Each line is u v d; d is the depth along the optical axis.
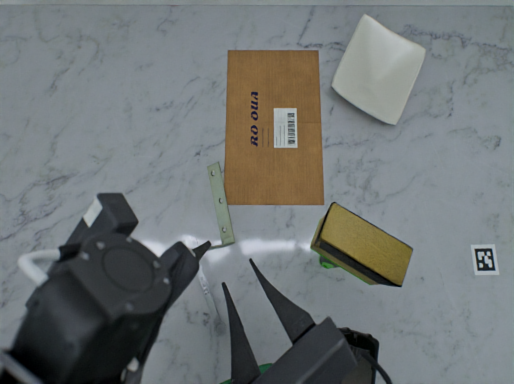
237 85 0.663
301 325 0.319
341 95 0.609
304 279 0.587
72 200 0.617
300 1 0.697
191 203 0.616
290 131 0.642
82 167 0.631
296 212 0.613
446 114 0.654
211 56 0.681
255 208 0.614
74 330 0.145
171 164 0.632
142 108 0.657
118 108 0.657
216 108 0.657
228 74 0.668
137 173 0.628
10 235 0.604
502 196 0.619
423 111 0.656
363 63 0.651
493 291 0.583
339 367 0.231
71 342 0.145
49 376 0.150
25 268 0.204
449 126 0.649
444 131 0.647
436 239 0.602
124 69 0.675
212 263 0.593
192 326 0.571
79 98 0.661
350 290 0.583
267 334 0.568
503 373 0.555
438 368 0.557
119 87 0.666
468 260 0.594
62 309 0.147
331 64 0.678
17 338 0.155
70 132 0.646
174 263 0.254
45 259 0.220
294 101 0.656
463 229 0.606
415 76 0.611
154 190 0.621
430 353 0.562
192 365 0.558
